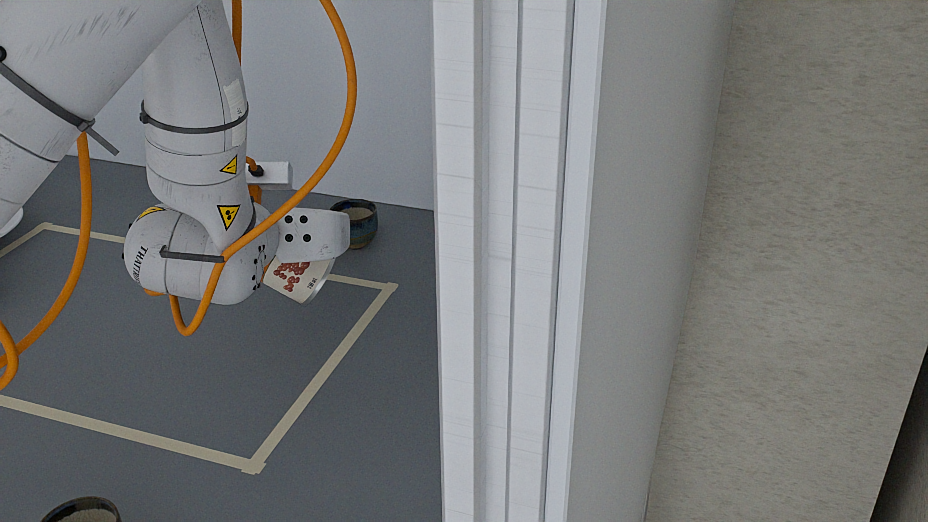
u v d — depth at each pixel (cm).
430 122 123.2
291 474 83.8
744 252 122.5
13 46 44.6
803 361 127.9
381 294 110.8
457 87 18.1
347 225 93.0
